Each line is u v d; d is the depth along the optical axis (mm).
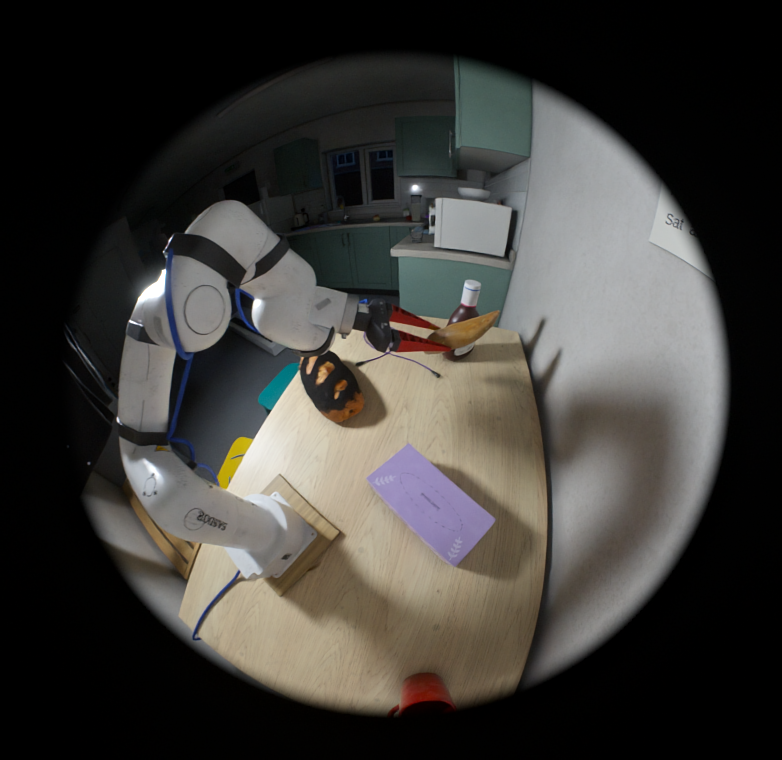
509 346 679
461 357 621
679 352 112
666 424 127
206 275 127
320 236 2097
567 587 186
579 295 358
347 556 306
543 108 225
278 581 252
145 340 124
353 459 440
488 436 462
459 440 461
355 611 234
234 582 237
